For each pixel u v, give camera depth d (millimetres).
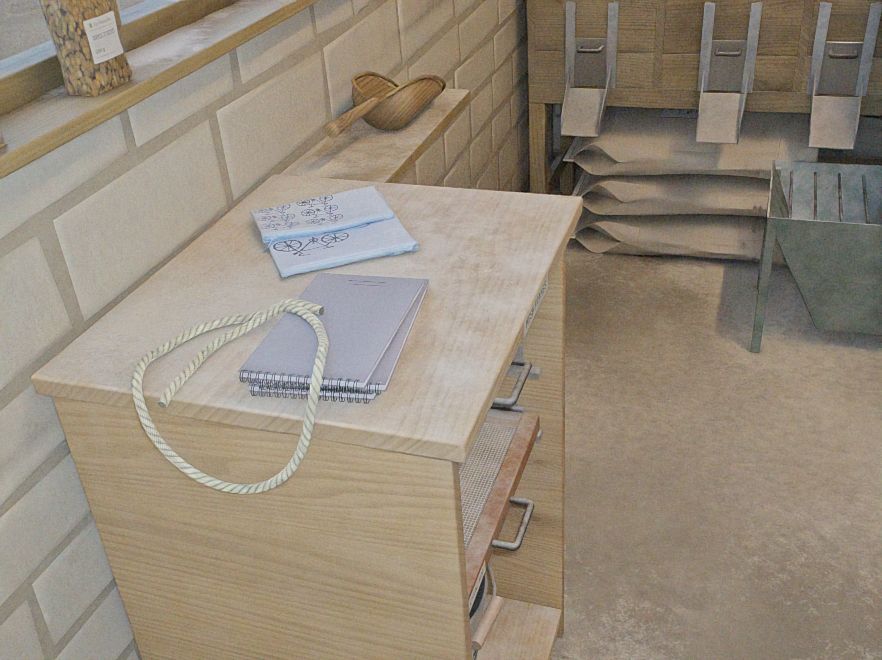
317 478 980
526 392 1484
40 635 1100
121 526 1132
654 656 1715
